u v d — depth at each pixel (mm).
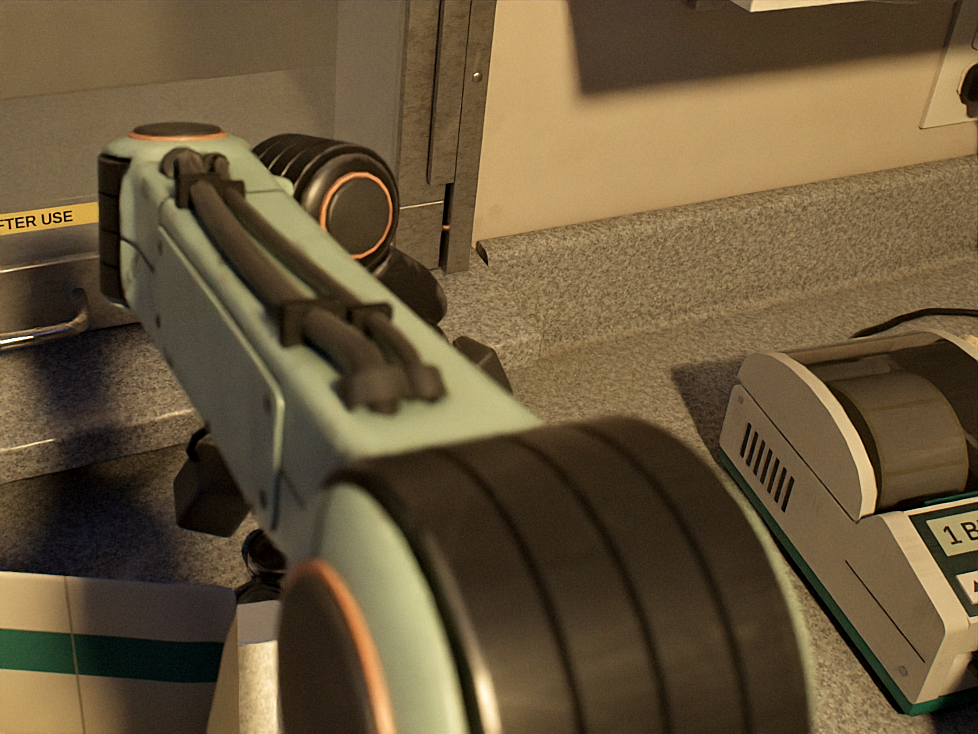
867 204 920
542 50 749
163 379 652
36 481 704
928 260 988
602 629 139
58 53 2224
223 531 406
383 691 138
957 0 878
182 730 454
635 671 138
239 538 672
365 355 199
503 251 795
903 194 932
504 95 754
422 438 185
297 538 170
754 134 863
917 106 920
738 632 146
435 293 407
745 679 144
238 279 249
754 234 884
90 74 2270
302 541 166
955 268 989
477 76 695
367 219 372
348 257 269
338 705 144
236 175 322
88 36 2231
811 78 858
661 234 844
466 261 766
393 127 716
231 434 243
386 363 213
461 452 164
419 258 759
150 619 422
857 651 625
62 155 884
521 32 735
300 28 2400
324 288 239
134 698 445
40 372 652
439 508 147
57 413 622
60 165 870
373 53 778
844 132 901
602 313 860
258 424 224
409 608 138
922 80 907
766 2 536
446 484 153
